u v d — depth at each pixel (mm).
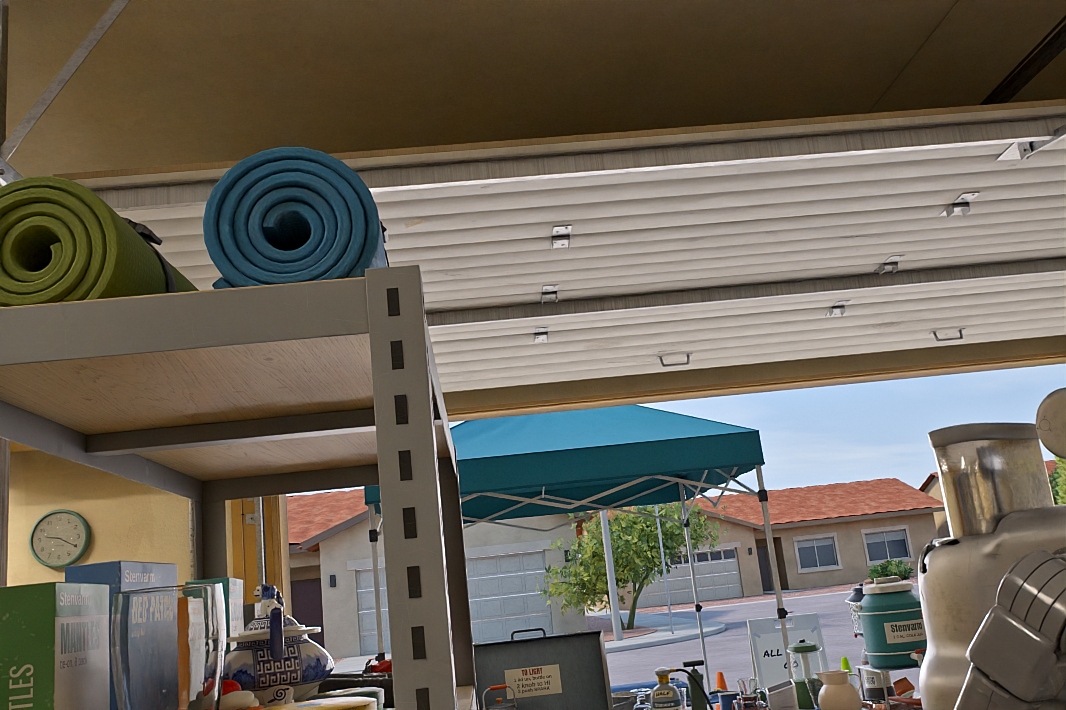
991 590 1580
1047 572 1383
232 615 1153
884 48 2951
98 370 825
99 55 2554
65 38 2466
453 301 3400
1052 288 4097
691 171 2568
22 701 673
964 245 3397
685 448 5898
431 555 642
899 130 2462
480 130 3194
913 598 3498
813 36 2840
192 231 2593
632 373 4428
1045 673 1365
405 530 644
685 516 8029
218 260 747
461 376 4239
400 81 2841
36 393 879
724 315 3972
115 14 2222
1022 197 2991
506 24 2613
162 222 2522
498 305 3504
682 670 3346
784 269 3446
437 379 966
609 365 4313
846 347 4433
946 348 4702
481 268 3097
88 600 757
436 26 2588
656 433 6091
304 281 751
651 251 3111
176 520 4332
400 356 672
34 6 2329
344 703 703
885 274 3623
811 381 4642
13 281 742
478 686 3570
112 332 669
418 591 636
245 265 750
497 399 4533
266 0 2401
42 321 668
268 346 808
